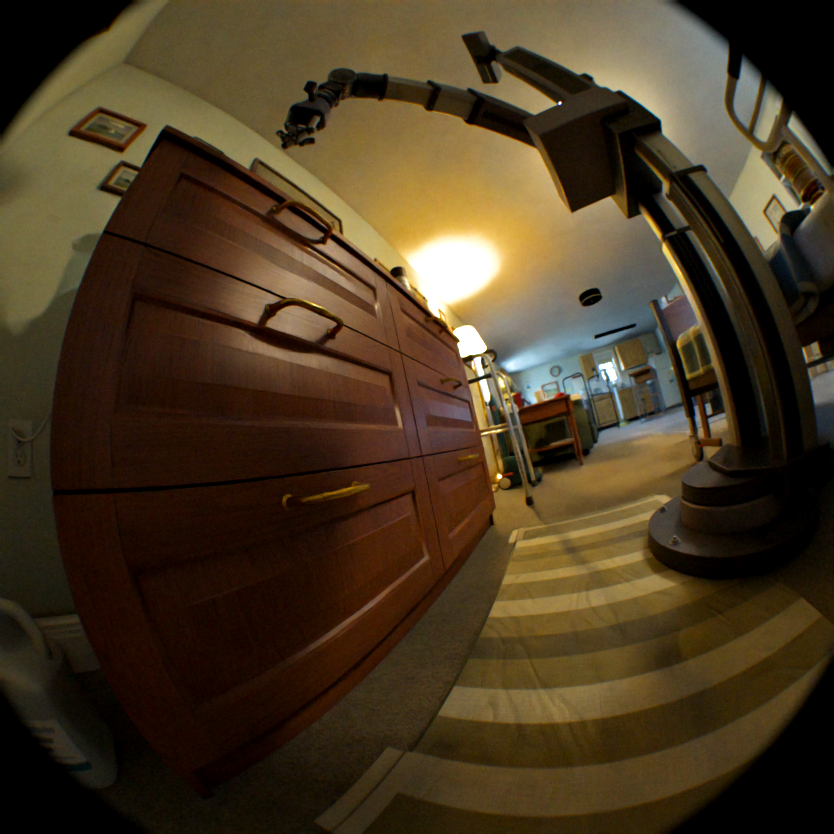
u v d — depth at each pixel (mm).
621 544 532
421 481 608
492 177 1603
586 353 6899
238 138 806
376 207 1801
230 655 171
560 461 2699
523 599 475
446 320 3231
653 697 116
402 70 735
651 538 424
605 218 1975
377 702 266
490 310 3871
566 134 371
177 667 125
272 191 366
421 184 1639
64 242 238
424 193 1731
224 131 719
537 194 1765
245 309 306
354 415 470
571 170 483
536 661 280
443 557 606
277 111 834
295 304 343
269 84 643
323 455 375
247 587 222
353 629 317
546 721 164
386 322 659
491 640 370
